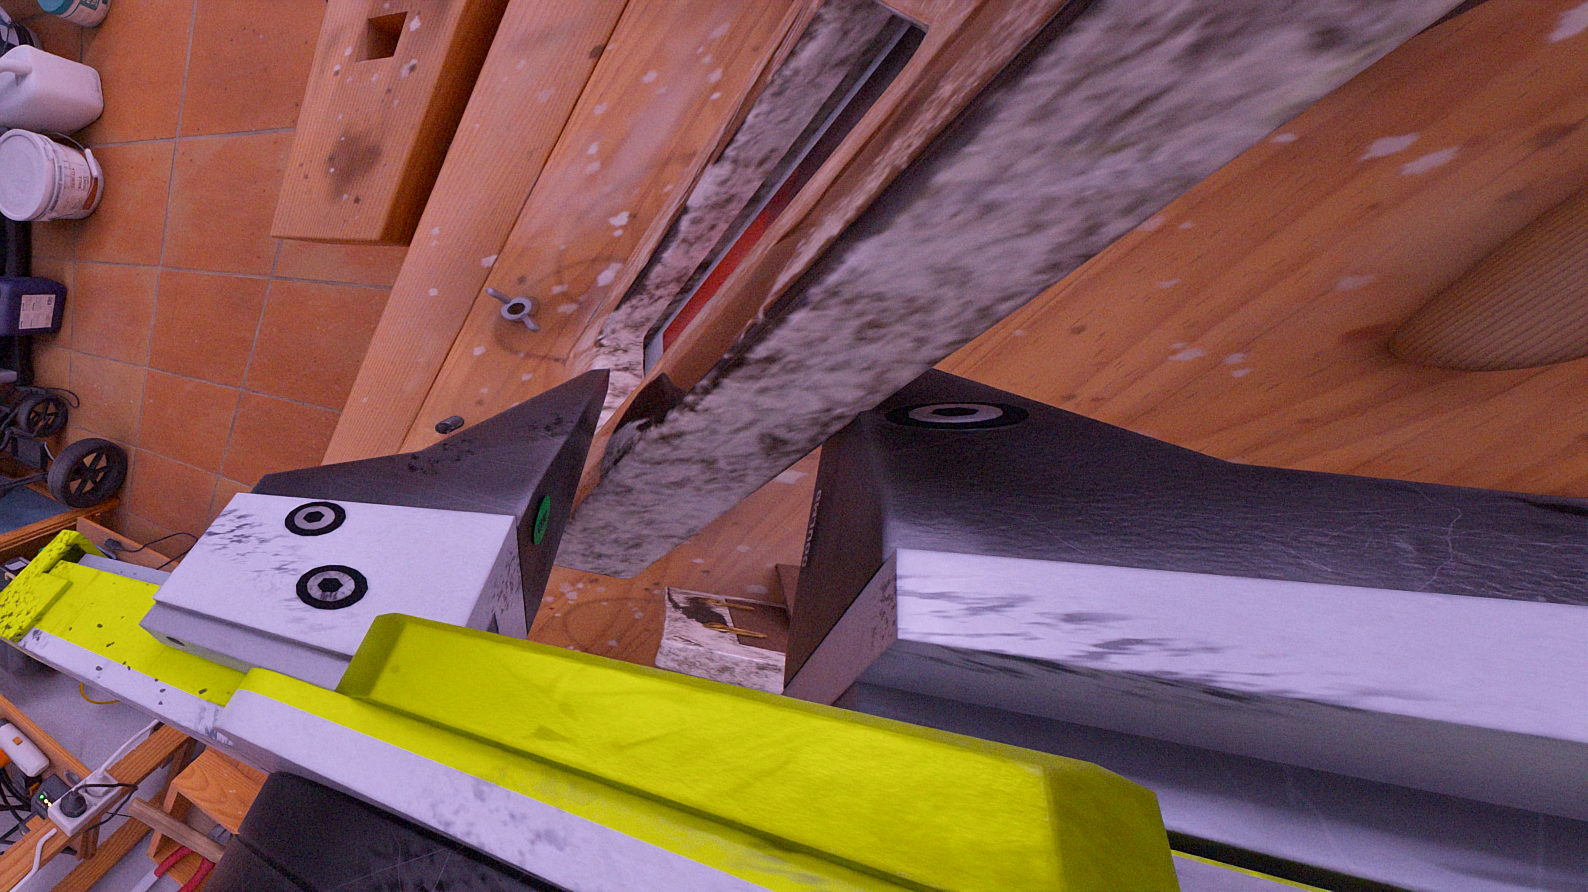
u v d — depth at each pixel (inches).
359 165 11.73
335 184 12.20
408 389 13.06
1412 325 5.69
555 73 9.26
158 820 25.79
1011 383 7.66
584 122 9.28
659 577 11.37
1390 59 5.46
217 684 2.89
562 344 10.77
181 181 48.61
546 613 13.19
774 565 10.11
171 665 3.13
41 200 50.41
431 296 11.90
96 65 49.20
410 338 12.55
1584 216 4.93
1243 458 6.81
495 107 9.93
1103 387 7.22
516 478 2.73
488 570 2.28
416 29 10.18
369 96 11.10
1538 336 5.20
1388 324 5.97
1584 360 5.47
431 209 11.23
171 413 61.52
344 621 2.40
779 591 10.22
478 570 2.30
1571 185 5.21
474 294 11.37
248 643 2.60
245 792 24.37
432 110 10.76
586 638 12.83
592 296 10.16
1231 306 6.47
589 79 9.05
